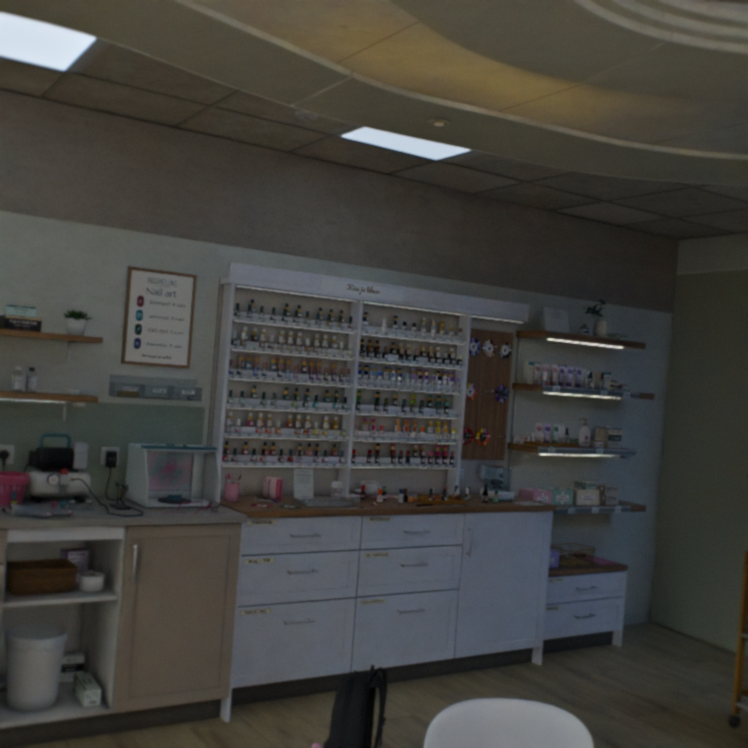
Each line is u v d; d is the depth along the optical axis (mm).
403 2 2202
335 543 4243
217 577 3820
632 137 3283
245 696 4088
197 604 3775
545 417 5554
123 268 4102
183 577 3737
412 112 3110
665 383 6148
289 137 4242
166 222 4200
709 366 5836
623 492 5962
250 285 4311
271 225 4493
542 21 2252
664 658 5299
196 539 3762
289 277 4422
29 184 3863
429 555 4546
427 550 4538
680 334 6066
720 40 2333
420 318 4989
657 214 5351
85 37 3091
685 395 5993
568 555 5675
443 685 4544
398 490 4953
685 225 5649
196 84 3542
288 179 4534
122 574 3617
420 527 4513
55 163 3918
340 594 4269
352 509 4269
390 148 4291
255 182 4437
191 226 4266
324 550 4212
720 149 3353
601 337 5426
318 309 4638
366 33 2478
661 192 4772
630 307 5930
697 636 5771
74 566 3654
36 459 3778
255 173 4435
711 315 5849
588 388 5383
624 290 5887
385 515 4392
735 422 5630
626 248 5883
